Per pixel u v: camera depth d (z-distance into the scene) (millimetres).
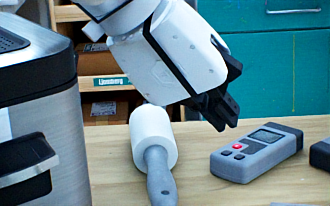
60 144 601
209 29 708
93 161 849
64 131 600
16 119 570
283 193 748
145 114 848
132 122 856
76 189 626
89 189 649
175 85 725
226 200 741
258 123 927
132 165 832
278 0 2269
